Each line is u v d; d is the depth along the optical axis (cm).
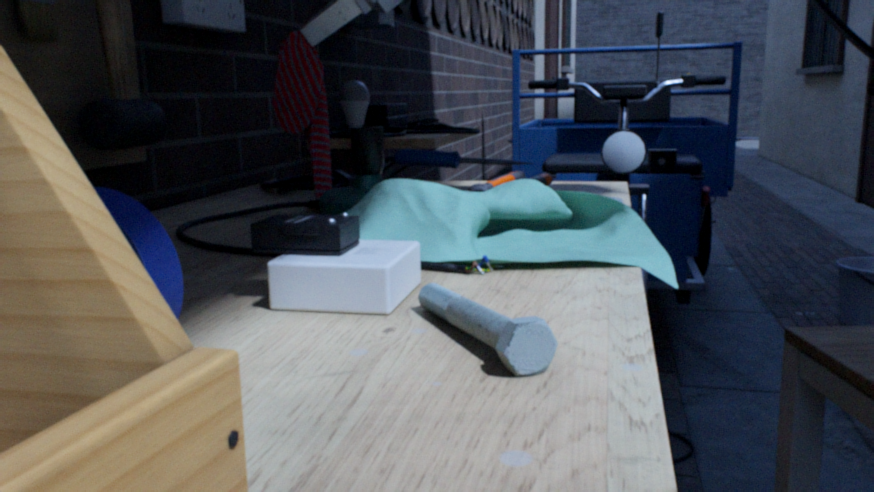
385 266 49.2
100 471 13.6
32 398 18.5
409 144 143.0
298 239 52.4
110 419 14.2
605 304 51.5
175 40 103.4
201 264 66.1
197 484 16.5
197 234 80.5
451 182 122.7
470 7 321.3
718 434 210.8
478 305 44.1
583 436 32.0
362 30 179.6
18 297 18.0
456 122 291.0
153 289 18.0
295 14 141.8
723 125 343.7
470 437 32.1
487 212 71.5
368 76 184.8
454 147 288.5
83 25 83.5
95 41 85.4
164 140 101.3
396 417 34.2
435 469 29.4
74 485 13.1
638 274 59.6
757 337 291.3
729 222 537.5
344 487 28.2
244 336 46.1
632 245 69.4
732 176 322.1
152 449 15.0
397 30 208.6
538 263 64.0
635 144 233.8
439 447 31.2
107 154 87.8
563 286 56.4
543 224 78.1
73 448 13.1
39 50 77.3
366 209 71.9
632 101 254.7
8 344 18.3
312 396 36.8
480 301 52.8
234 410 17.8
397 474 29.1
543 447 31.1
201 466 16.6
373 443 31.7
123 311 17.2
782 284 367.8
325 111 95.9
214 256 69.3
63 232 17.2
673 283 63.6
